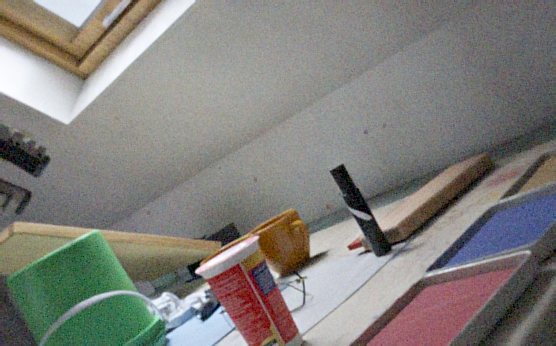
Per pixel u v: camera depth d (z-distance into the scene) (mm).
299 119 1477
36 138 1758
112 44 1588
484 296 492
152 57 1392
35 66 1659
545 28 1073
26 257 1389
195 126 1585
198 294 1239
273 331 647
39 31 1633
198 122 1569
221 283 644
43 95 1648
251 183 1656
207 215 1818
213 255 1039
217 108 1508
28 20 1604
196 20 1275
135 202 1983
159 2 1441
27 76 1638
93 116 1622
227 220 1771
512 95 1149
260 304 645
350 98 1368
